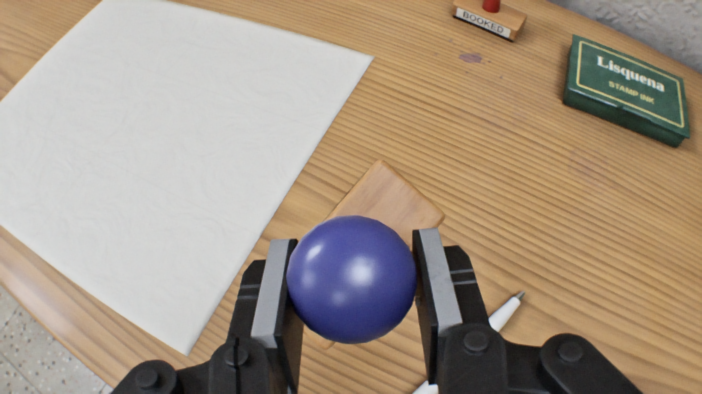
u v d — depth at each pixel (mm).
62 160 321
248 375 86
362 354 248
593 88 327
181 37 389
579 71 336
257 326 98
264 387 83
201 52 377
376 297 102
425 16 399
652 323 249
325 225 108
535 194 301
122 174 313
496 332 89
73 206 299
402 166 314
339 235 104
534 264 274
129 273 273
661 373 231
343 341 106
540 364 82
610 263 273
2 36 414
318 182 308
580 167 312
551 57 373
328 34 386
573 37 359
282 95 349
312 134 328
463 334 90
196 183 308
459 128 331
